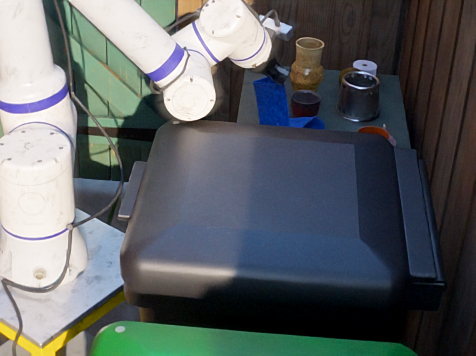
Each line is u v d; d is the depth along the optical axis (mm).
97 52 2819
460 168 1758
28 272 1801
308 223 1484
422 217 1559
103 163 3049
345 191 1569
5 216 1767
